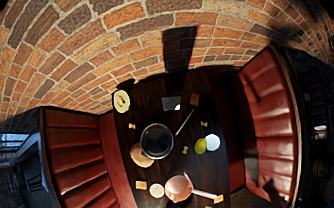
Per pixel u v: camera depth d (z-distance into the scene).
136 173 0.672
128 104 0.612
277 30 0.200
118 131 0.688
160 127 0.359
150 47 0.406
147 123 0.678
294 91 0.291
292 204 0.276
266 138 0.588
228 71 0.766
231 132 0.933
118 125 0.689
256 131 0.683
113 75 0.525
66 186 0.470
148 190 0.664
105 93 0.682
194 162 0.653
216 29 0.324
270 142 0.543
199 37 0.381
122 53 0.390
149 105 0.681
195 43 0.423
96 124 0.960
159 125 0.360
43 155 0.376
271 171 0.535
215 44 0.431
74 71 0.350
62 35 0.159
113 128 1.004
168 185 0.655
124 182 0.981
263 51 0.397
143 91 0.686
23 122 0.362
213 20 0.274
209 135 0.653
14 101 0.169
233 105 0.942
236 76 0.760
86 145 0.781
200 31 0.342
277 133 0.469
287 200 0.323
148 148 0.361
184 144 0.660
